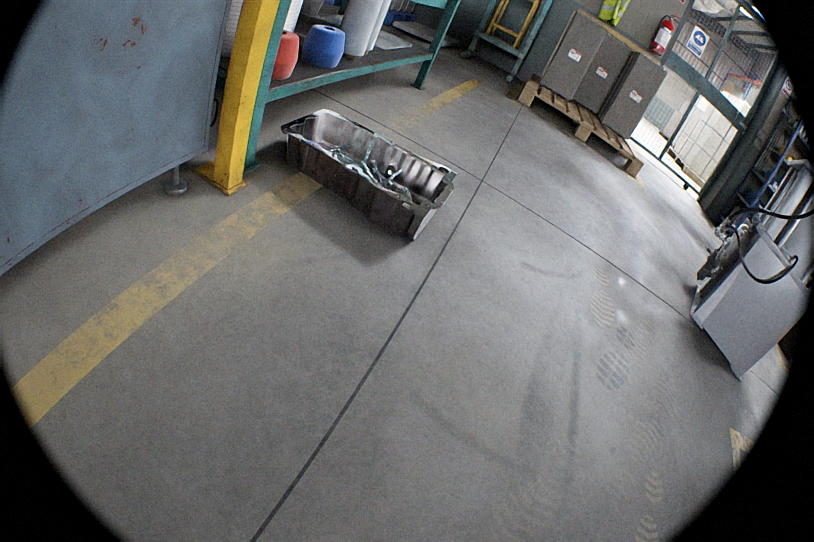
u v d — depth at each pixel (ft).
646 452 1.965
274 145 3.233
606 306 3.222
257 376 1.662
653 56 9.145
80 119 1.204
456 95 6.579
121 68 1.290
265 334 1.862
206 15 1.593
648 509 1.554
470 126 5.492
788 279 2.598
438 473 1.575
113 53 1.194
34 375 1.023
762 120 7.815
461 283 2.744
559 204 4.576
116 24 1.113
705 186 10.674
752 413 2.678
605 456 1.881
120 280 1.680
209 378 1.542
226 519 1.061
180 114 1.868
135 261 1.816
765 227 2.971
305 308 2.092
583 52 8.254
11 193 0.948
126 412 1.204
